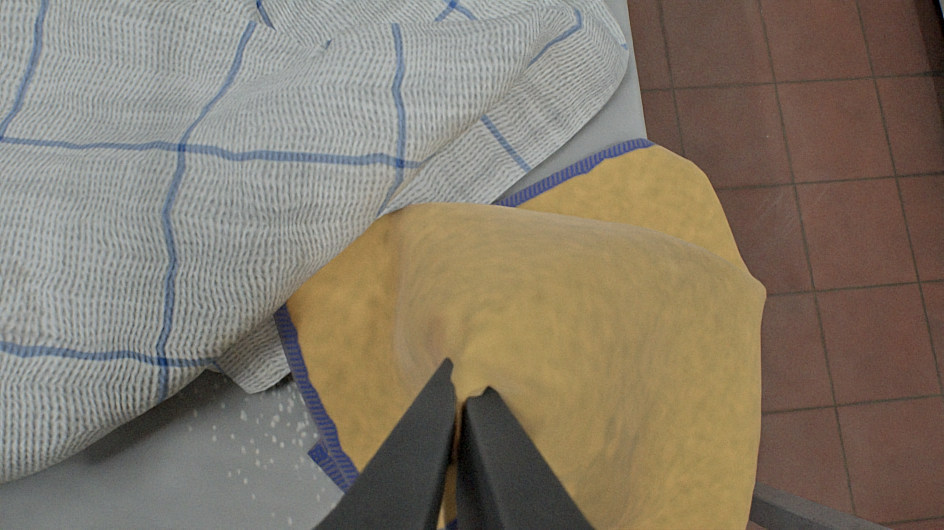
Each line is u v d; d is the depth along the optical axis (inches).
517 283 4.35
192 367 5.85
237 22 6.44
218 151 5.55
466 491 3.39
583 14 6.66
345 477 6.59
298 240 5.77
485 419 3.33
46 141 5.95
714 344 6.32
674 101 45.21
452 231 5.52
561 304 4.39
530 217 5.78
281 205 5.60
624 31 7.83
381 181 5.90
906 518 40.45
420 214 6.20
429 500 2.68
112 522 6.53
